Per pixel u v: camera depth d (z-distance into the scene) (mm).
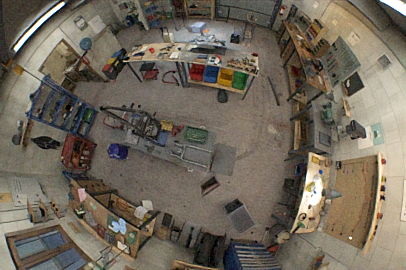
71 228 845
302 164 1874
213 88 2588
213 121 2389
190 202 2031
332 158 1225
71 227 860
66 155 1613
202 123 2393
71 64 2514
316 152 1682
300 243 1139
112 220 1176
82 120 2511
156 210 2016
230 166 2023
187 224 1914
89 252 704
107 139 2469
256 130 2285
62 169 1944
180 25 3568
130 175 2220
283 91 2484
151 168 2234
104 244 1005
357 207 488
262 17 2991
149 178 2186
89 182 1735
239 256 1162
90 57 2030
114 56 2655
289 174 2000
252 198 1964
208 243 1359
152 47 1998
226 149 2200
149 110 2559
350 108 904
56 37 848
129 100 2690
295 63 2361
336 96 1217
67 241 631
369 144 538
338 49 913
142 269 891
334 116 1285
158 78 2788
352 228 421
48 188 1139
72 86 3121
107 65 2567
